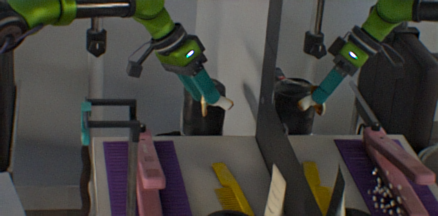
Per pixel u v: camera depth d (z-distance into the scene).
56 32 2.906
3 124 2.275
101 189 1.691
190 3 2.933
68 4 1.539
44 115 3.024
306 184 1.524
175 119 3.105
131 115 1.273
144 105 3.064
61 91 2.997
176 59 1.708
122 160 1.782
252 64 2.092
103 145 1.833
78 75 2.981
